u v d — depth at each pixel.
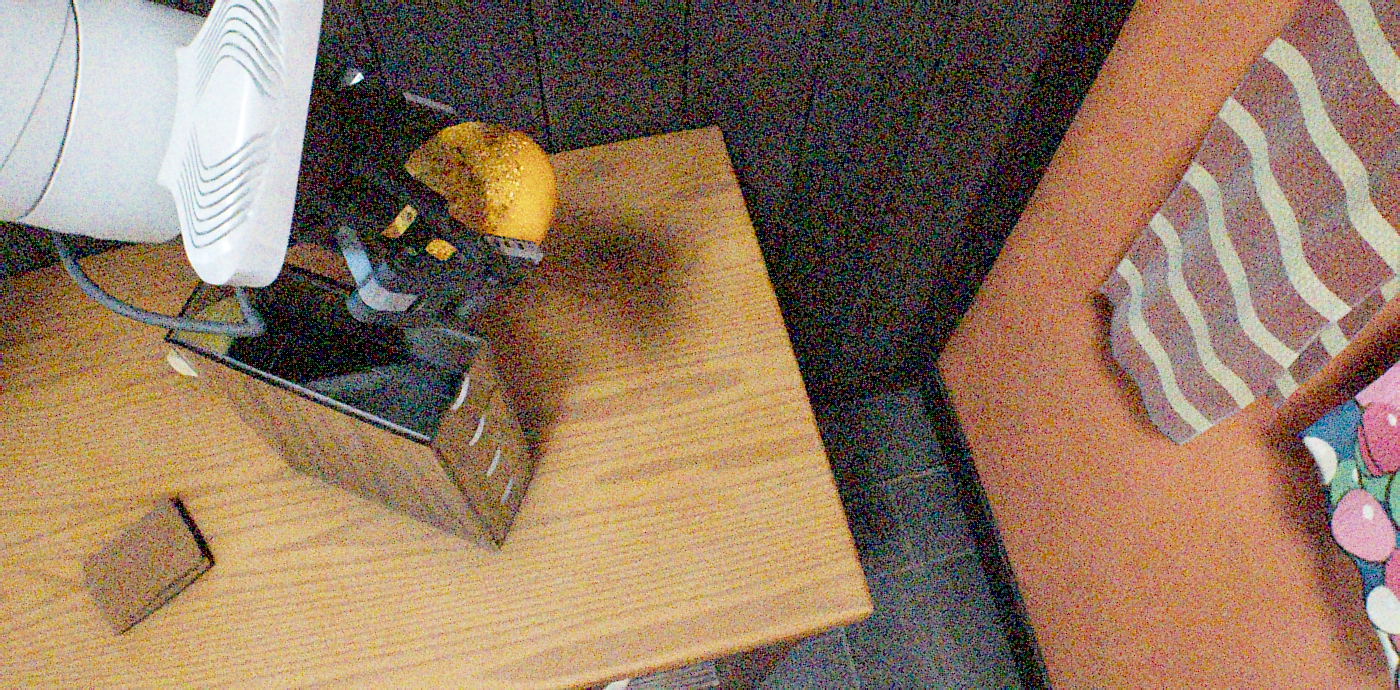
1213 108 0.757
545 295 0.761
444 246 0.392
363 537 0.663
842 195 1.020
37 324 0.729
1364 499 0.537
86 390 0.703
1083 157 0.988
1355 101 0.484
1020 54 0.865
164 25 0.236
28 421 0.688
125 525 0.654
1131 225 0.926
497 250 0.370
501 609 0.645
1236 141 0.615
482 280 0.340
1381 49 0.454
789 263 1.127
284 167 0.231
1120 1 0.819
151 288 0.750
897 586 1.463
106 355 0.719
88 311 0.737
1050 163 1.061
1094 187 0.980
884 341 1.412
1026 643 1.352
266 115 0.224
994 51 0.853
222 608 0.632
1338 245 0.517
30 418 0.689
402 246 0.345
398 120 0.393
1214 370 0.683
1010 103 0.935
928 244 1.170
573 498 0.685
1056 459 1.192
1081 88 0.936
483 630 0.637
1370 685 0.665
